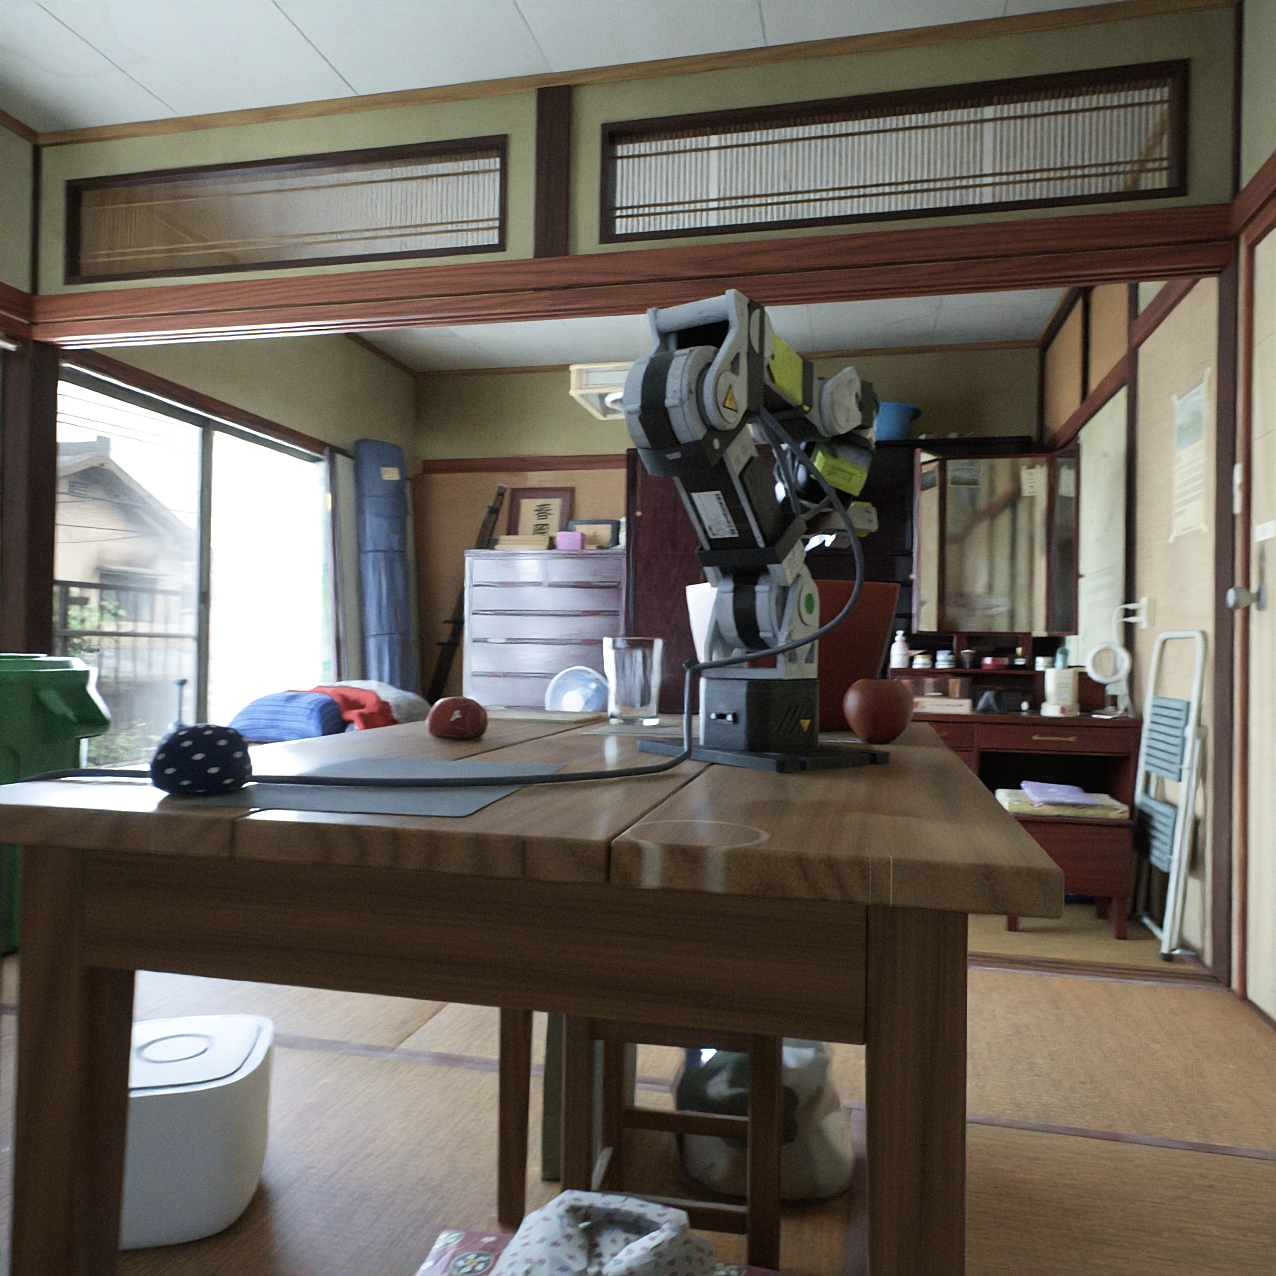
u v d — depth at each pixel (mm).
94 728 2539
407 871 518
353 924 525
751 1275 984
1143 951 2641
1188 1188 1468
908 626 4640
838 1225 1355
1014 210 2523
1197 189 2429
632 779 677
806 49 2626
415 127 2906
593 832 480
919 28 2561
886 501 4671
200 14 2564
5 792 575
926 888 426
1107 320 3876
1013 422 5104
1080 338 4195
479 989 508
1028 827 2793
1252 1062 1931
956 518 3493
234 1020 1503
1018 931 2811
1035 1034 2049
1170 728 2694
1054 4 2468
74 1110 564
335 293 2924
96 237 3186
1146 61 2460
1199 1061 1930
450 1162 1503
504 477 5733
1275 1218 1395
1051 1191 1451
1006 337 5038
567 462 5624
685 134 2752
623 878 457
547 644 5225
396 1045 1936
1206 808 2554
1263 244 2253
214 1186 1289
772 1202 1035
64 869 567
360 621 5024
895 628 4653
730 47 2660
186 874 548
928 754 877
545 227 2792
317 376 4835
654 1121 1270
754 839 467
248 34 2643
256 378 4354
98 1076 578
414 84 2861
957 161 3253
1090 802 2759
